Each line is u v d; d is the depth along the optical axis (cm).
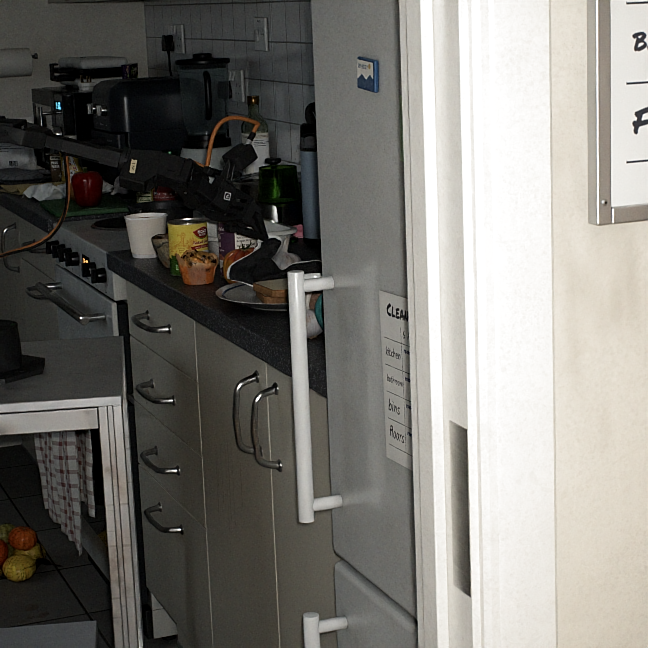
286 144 403.6
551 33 134.2
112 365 280.9
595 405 142.3
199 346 291.8
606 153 136.2
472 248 135.0
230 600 291.5
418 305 141.9
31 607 384.3
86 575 404.3
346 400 208.4
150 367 327.4
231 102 441.3
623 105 136.5
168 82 441.7
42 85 509.4
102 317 346.0
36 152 507.9
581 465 142.9
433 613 146.5
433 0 134.9
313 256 319.0
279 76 402.8
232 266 279.7
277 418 254.6
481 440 137.8
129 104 436.2
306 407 209.2
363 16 189.0
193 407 300.3
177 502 319.5
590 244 139.2
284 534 257.8
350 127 196.6
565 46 134.9
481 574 140.6
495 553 139.9
